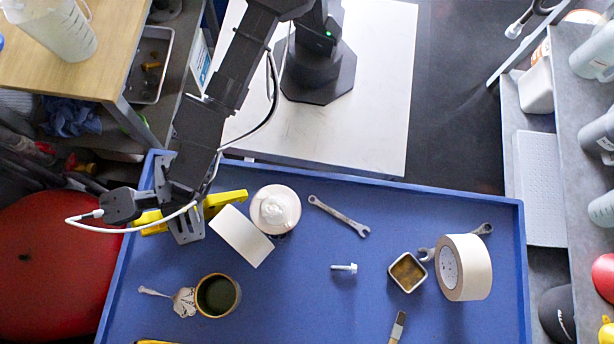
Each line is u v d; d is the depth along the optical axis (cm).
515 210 78.0
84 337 129.3
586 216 122.9
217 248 73.4
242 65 48.6
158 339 67.7
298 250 74.1
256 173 78.6
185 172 49.3
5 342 104.7
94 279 96.3
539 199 154.0
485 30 203.2
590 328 111.8
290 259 73.4
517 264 74.7
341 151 83.7
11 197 116.6
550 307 137.4
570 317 125.3
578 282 115.9
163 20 133.4
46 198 102.1
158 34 130.9
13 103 112.3
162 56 129.8
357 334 69.8
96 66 84.6
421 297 72.5
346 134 85.1
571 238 120.2
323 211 76.8
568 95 137.3
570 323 125.5
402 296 72.3
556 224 151.0
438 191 77.2
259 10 48.0
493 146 181.4
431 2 207.4
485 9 207.8
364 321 70.5
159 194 55.5
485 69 195.3
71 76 83.5
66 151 133.9
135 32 88.3
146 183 75.2
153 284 70.6
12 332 91.9
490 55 198.2
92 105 119.3
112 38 87.2
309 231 75.4
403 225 76.8
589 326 111.9
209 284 69.1
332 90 87.4
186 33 133.5
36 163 125.5
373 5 97.0
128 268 71.3
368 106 87.6
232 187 77.4
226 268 72.3
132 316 68.7
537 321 144.3
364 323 70.4
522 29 204.8
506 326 71.6
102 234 100.2
